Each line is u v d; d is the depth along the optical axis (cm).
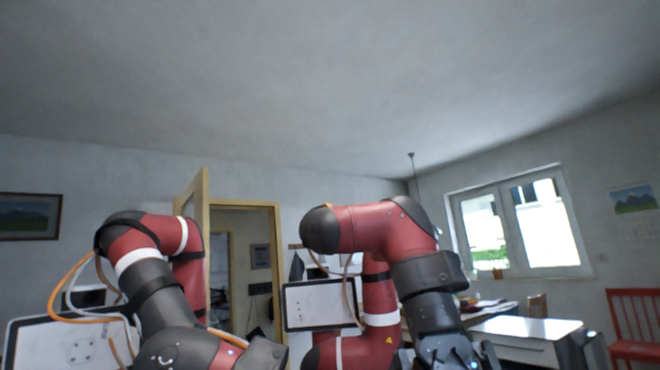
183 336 37.3
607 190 282.9
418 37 169.2
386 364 81.8
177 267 77.9
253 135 268.7
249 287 475.6
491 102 251.8
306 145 302.0
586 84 238.1
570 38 182.6
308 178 374.1
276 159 331.6
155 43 155.0
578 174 302.0
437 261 42.9
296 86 203.2
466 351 39.8
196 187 211.3
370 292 85.9
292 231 342.8
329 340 89.5
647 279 259.3
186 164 294.6
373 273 85.7
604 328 280.4
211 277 952.5
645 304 259.5
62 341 61.7
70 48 152.8
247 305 469.4
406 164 394.6
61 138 240.7
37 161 231.8
